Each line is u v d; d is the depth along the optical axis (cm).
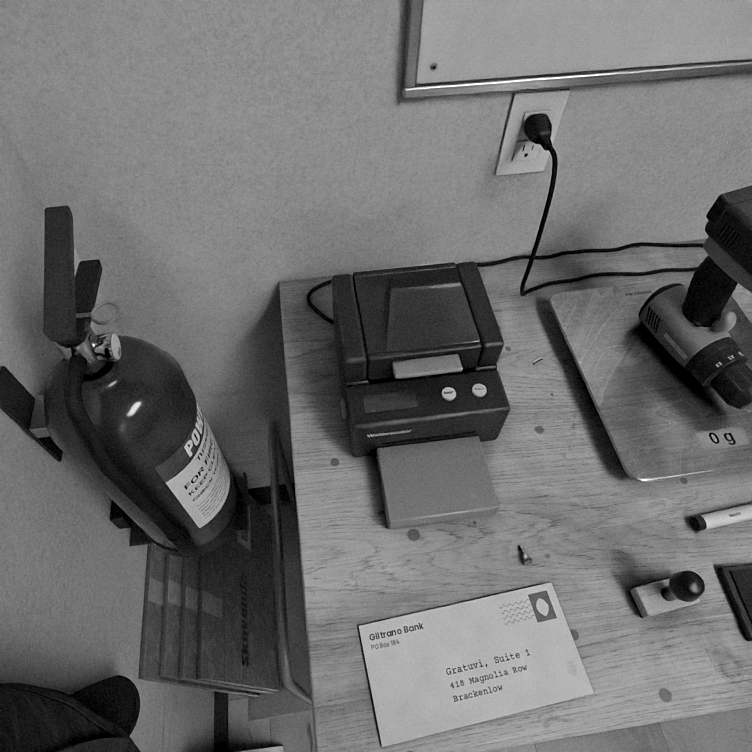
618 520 65.8
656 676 56.8
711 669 57.2
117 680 63.8
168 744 91.5
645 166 78.2
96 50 56.1
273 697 133.5
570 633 58.7
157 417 55.3
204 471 67.9
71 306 47.4
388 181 74.3
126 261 79.6
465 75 62.5
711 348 68.2
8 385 55.2
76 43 55.4
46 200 69.6
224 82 60.5
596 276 87.1
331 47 59.0
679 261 89.2
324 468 69.4
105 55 56.6
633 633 59.1
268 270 84.9
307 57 59.6
